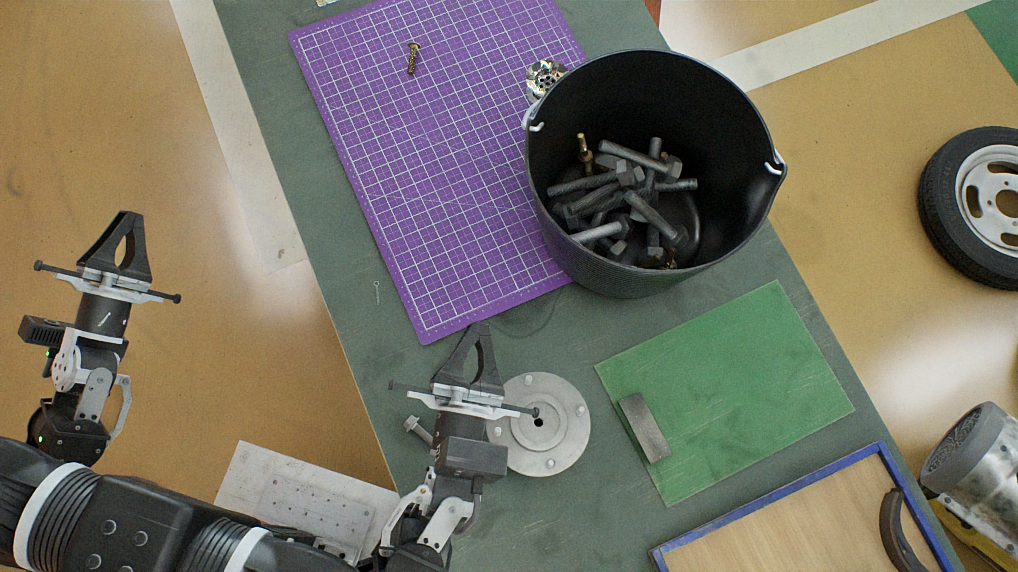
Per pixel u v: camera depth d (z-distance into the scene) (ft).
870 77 7.531
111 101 7.206
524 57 4.401
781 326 3.956
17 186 6.915
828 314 6.766
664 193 4.149
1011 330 6.770
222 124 7.157
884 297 6.830
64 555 2.204
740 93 3.518
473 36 4.435
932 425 6.489
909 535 3.625
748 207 3.577
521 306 3.959
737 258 4.074
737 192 3.730
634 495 3.687
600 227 3.865
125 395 3.110
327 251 4.019
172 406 6.354
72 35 7.417
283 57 4.369
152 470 6.192
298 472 4.719
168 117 7.170
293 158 4.177
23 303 6.583
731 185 3.788
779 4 7.764
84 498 2.328
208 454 6.244
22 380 6.380
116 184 6.948
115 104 7.197
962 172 6.928
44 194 6.898
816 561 3.578
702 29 7.640
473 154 4.203
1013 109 7.475
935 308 6.813
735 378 3.866
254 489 4.680
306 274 6.738
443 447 2.678
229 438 6.289
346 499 4.648
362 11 4.466
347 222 4.072
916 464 6.384
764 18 7.705
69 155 7.023
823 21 7.710
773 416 3.812
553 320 3.941
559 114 3.702
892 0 7.820
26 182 6.929
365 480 6.220
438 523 2.809
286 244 6.811
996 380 6.626
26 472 2.349
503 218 4.093
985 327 6.772
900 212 7.091
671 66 3.630
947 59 7.628
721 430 3.784
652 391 3.833
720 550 3.582
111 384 3.050
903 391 6.573
